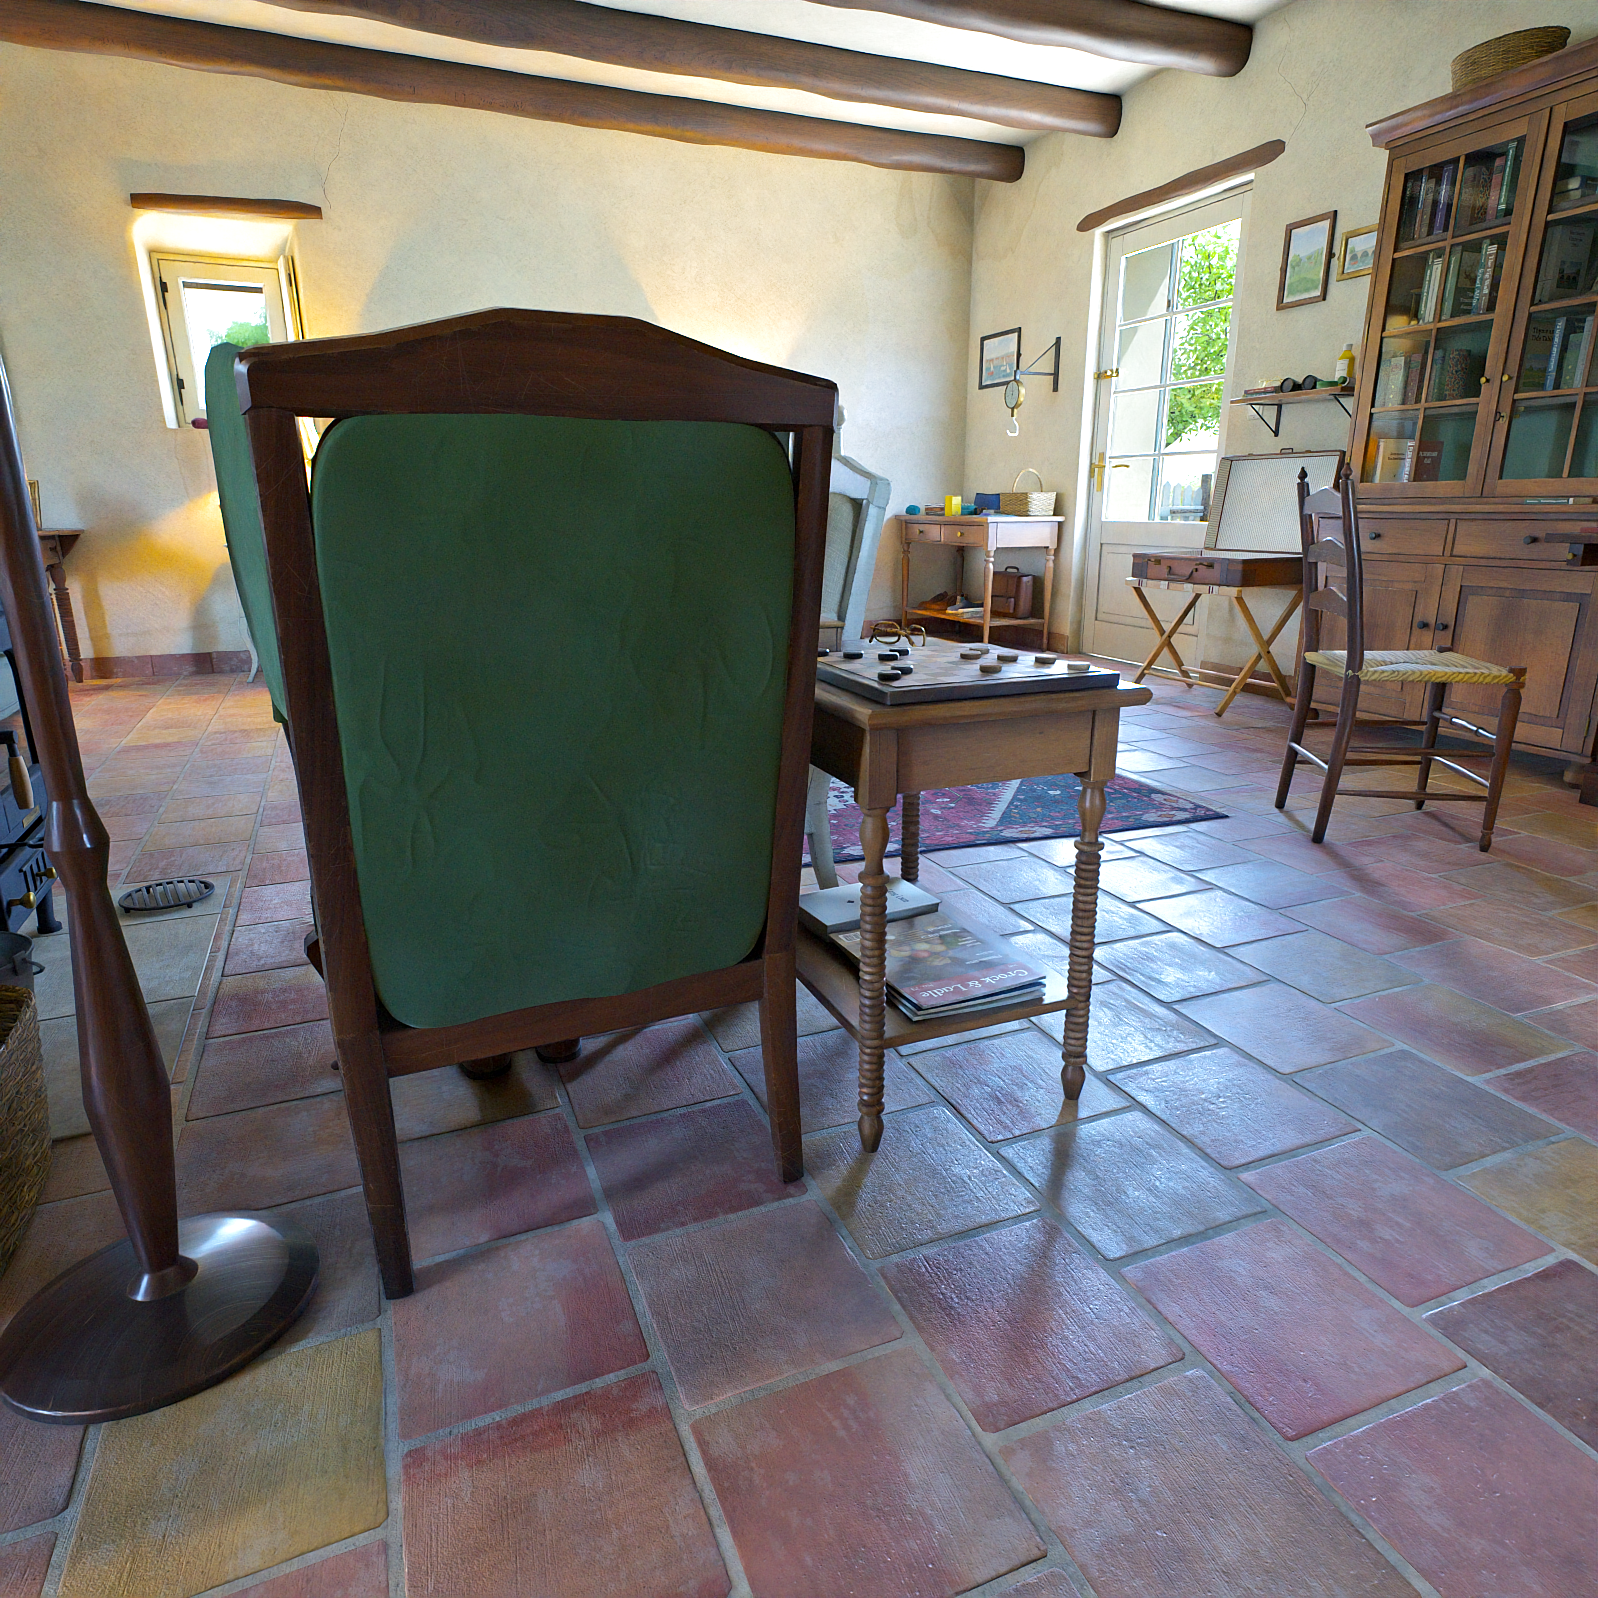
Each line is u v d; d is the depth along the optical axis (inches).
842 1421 40.69
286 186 200.78
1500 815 117.28
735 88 200.98
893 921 69.68
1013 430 249.01
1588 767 120.38
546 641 41.64
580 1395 41.92
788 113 213.35
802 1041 68.86
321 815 40.84
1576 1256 49.77
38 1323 44.64
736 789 48.24
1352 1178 55.11
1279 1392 42.09
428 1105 61.83
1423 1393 42.19
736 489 42.21
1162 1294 47.13
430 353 35.78
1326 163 166.44
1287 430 178.01
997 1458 39.23
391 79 186.39
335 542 37.05
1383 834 110.94
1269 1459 39.20
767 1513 37.11
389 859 42.82
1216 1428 40.45
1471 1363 43.66
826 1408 41.26
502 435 37.75
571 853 46.08
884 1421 40.69
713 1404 41.54
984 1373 42.90
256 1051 68.06
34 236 188.82
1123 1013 72.52
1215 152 186.03
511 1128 59.55
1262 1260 49.23
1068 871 100.10
